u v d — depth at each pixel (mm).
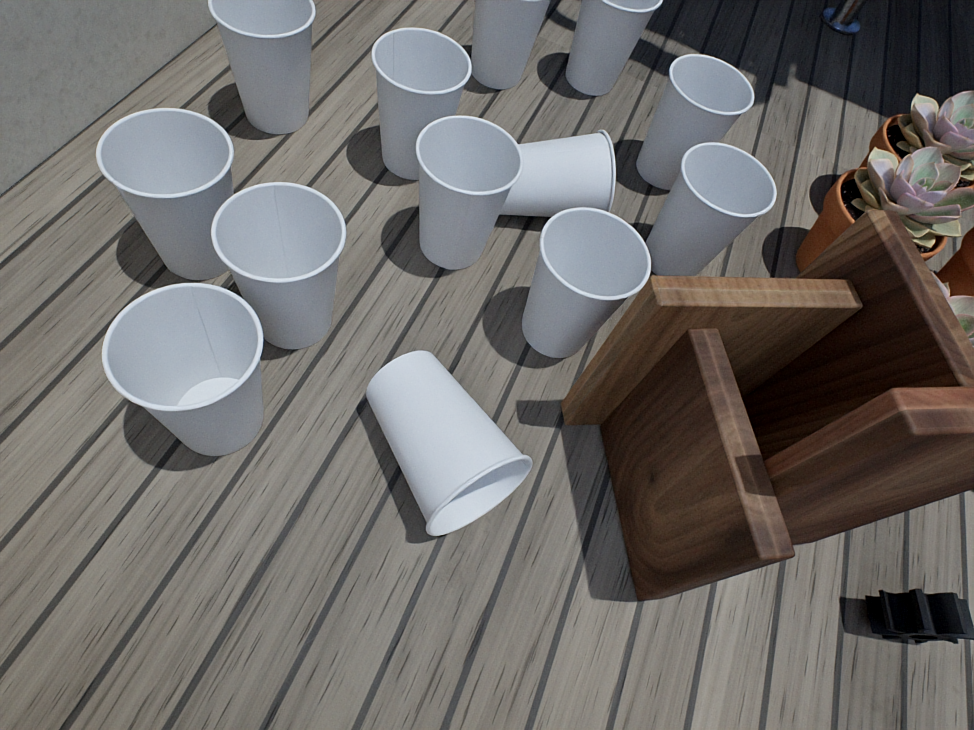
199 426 370
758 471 324
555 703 396
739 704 416
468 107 666
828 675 437
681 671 420
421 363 431
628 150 680
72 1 491
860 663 446
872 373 360
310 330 465
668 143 608
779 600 457
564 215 462
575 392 464
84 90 537
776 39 854
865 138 775
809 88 808
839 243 384
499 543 440
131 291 484
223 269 502
